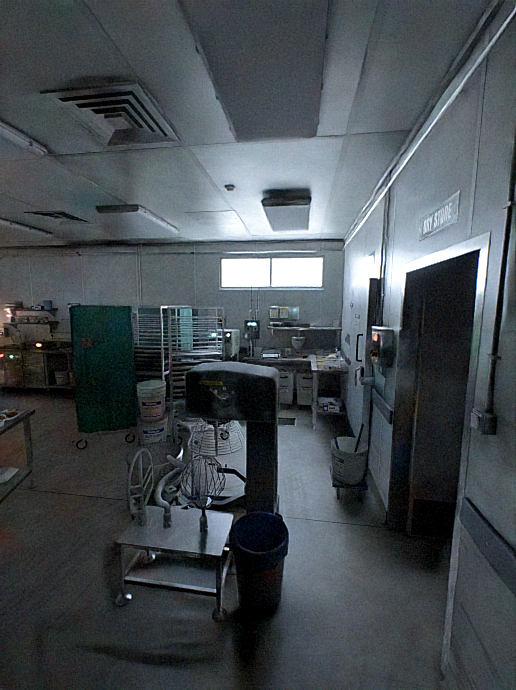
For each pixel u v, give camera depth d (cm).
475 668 124.1
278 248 566.1
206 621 174.2
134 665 152.8
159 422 349.7
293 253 563.4
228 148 233.2
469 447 132.5
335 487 301.0
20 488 298.2
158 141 221.9
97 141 224.5
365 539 236.2
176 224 455.7
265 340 591.2
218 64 140.7
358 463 277.4
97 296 630.7
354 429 357.6
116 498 283.9
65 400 570.6
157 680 146.7
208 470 333.0
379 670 151.4
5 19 128.5
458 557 139.2
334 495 290.7
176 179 291.7
